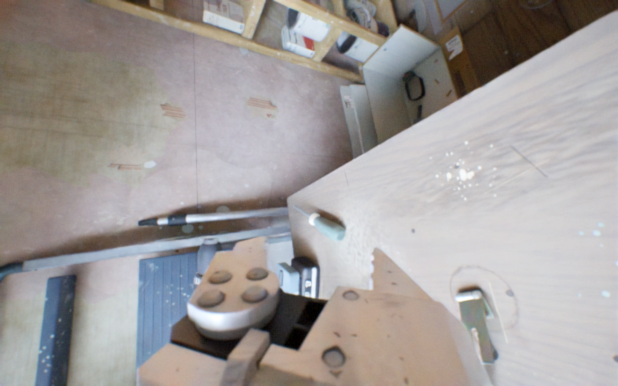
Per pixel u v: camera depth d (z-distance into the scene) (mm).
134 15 844
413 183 317
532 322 212
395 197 342
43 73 672
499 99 234
